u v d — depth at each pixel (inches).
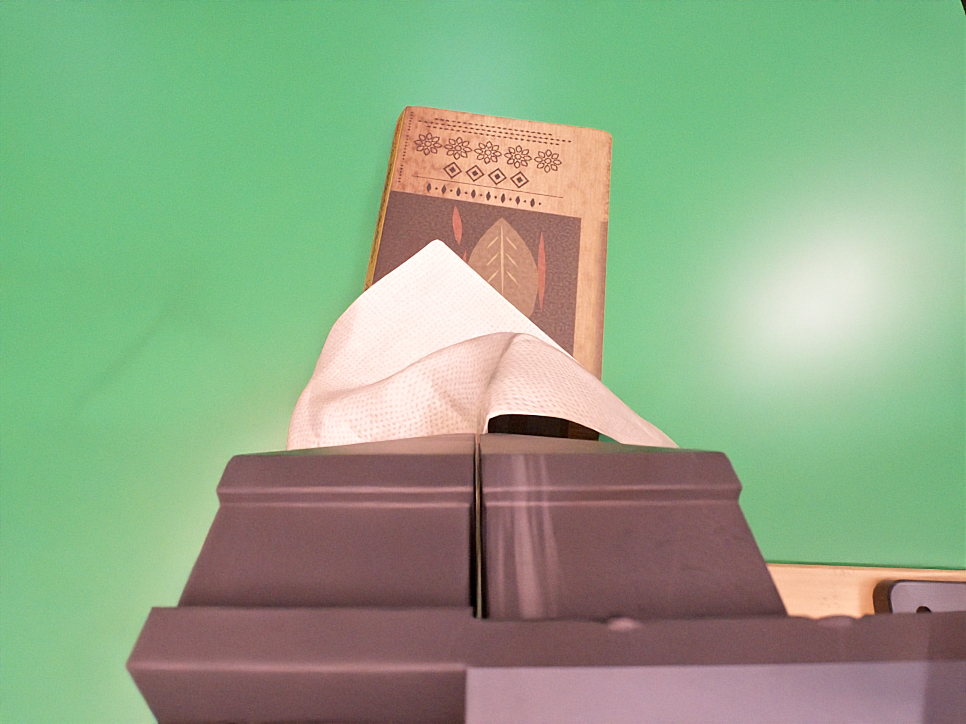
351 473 2.50
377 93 13.54
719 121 14.05
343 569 2.22
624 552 2.26
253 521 2.40
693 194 13.29
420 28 14.28
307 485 2.44
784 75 14.71
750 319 12.37
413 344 10.89
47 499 10.17
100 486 10.31
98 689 9.30
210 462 10.59
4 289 11.34
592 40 14.58
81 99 12.90
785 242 13.07
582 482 2.44
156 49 13.49
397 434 9.02
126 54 13.38
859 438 11.69
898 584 9.85
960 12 16.06
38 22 13.51
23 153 12.35
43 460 10.37
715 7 15.31
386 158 12.98
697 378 11.84
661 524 2.36
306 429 9.42
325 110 13.28
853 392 12.00
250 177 12.56
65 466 10.37
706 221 13.08
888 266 13.08
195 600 2.12
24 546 9.89
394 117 13.36
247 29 13.88
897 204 13.67
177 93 13.13
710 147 13.77
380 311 11.05
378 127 13.23
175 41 13.61
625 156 13.49
